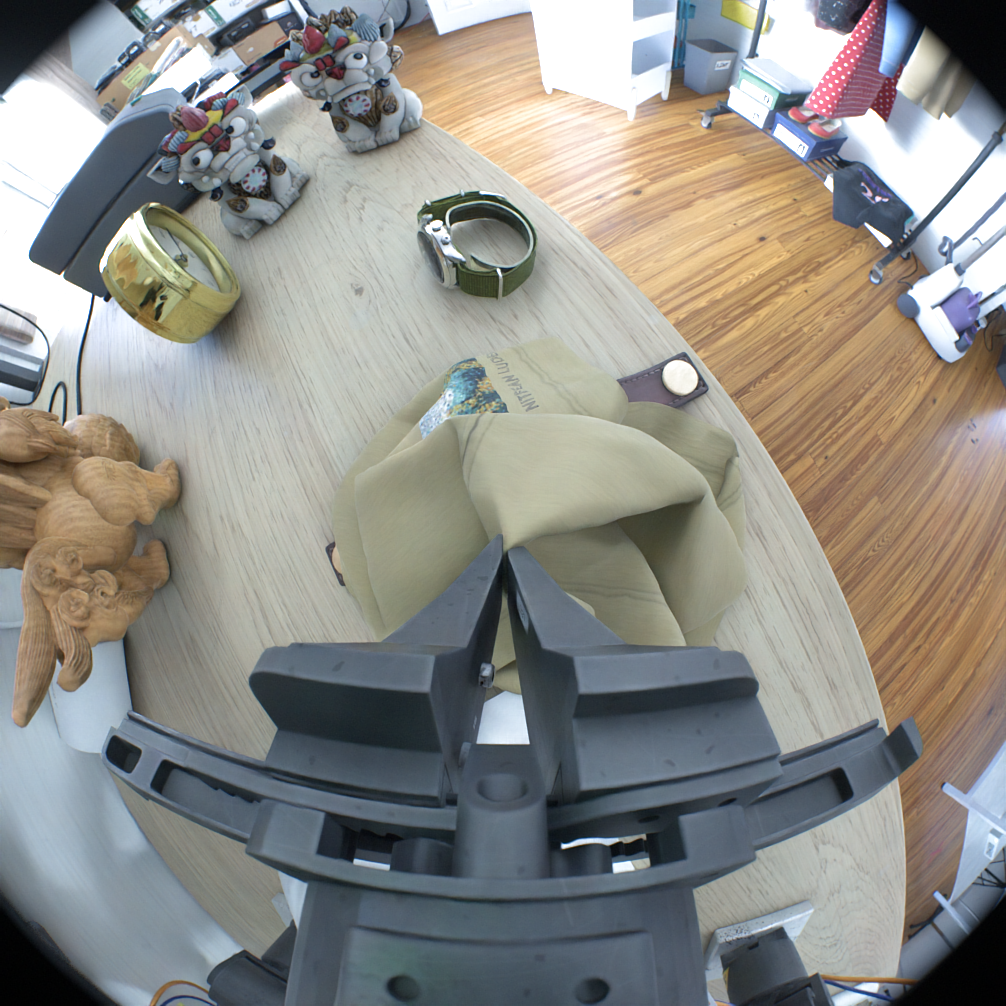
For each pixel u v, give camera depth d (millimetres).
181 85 579
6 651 207
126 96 482
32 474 124
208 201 287
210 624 230
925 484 840
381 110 210
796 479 951
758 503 177
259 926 209
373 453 197
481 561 105
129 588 191
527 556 108
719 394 185
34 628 89
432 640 72
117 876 165
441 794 50
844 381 932
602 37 737
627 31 656
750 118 852
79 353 312
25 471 119
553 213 209
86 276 249
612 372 196
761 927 127
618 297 198
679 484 132
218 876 221
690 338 1036
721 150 1051
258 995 78
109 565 164
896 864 112
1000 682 616
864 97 386
